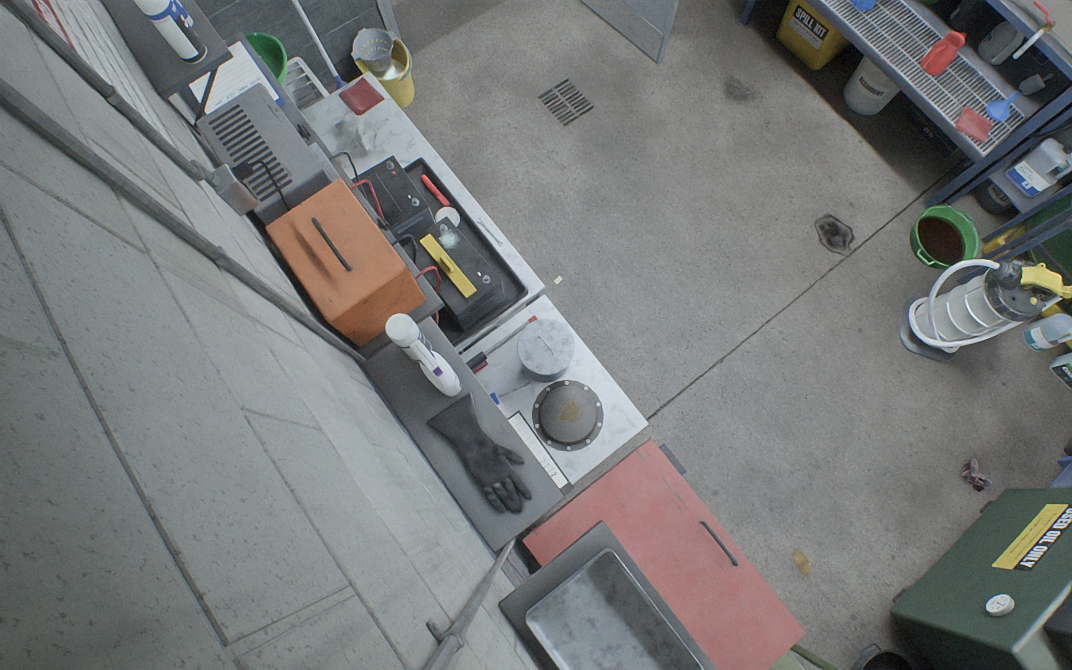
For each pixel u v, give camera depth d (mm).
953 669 2157
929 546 2533
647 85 3143
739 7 3298
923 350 2748
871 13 2528
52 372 290
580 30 3236
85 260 409
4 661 167
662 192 2974
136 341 405
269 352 720
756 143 3058
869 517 2566
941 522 2561
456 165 3002
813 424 2674
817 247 2905
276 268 1203
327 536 495
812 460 2631
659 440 2649
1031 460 2635
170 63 1230
